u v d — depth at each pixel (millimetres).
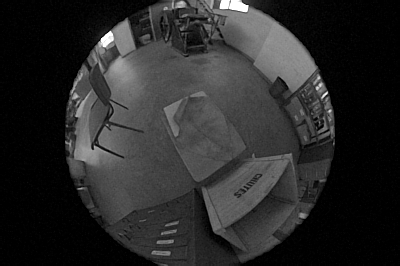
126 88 1015
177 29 781
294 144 894
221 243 180
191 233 157
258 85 1167
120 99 947
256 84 1168
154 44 1719
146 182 682
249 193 274
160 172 728
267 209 347
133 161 729
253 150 835
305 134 681
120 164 696
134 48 1560
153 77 1077
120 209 491
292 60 436
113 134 787
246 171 492
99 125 327
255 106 1009
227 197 349
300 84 572
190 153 555
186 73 1110
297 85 648
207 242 141
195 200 467
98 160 643
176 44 1213
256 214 379
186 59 1253
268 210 329
